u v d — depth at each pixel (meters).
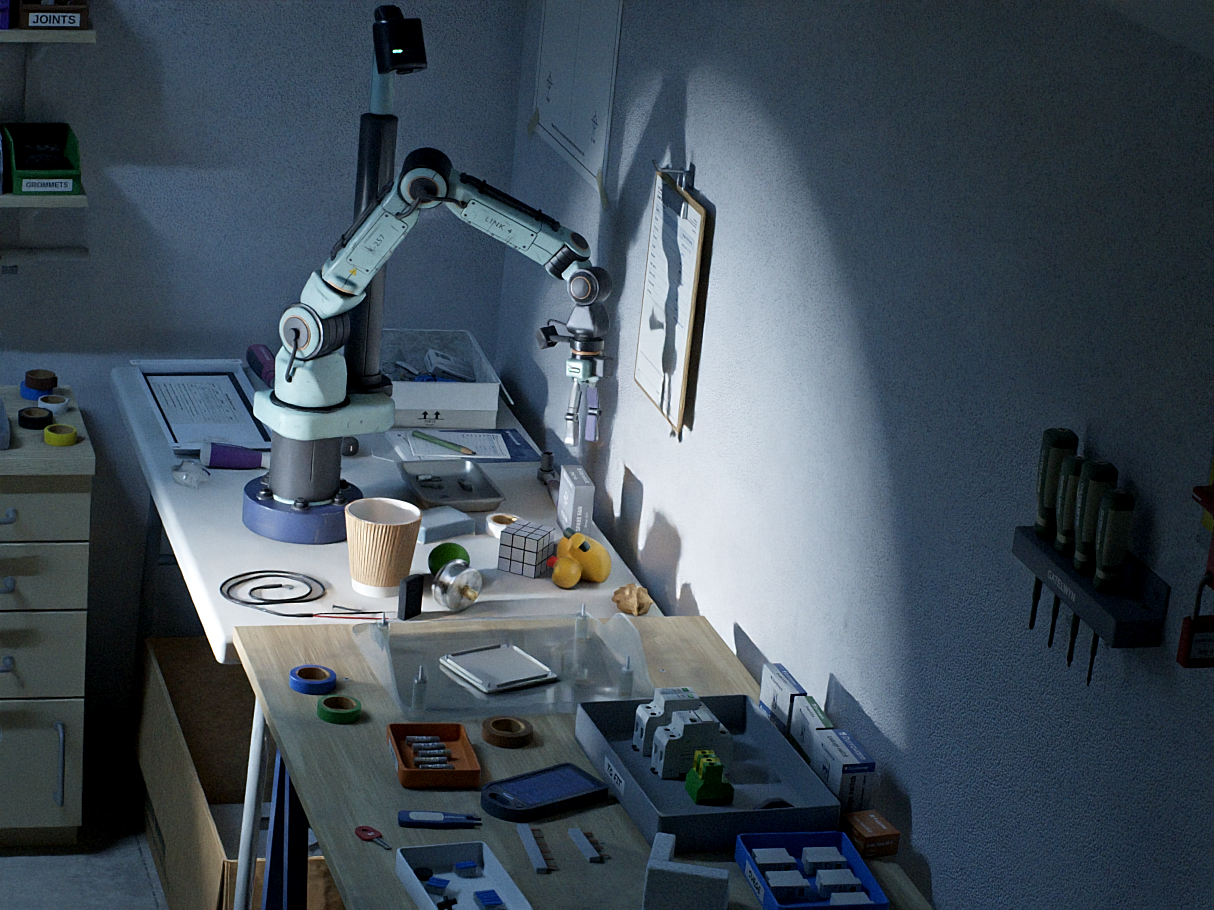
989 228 3.155
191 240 4.862
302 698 3.566
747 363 3.883
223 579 4.045
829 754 3.388
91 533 4.992
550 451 4.522
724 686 3.719
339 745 3.455
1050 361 3.017
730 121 3.936
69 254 4.791
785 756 3.469
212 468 4.442
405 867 3.131
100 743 5.119
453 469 4.503
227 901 4.182
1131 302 2.842
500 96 4.922
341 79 4.836
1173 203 2.756
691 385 4.100
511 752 3.482
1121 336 2.863
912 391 3.361
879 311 3.452
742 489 3.906
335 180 4.894
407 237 4.964
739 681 3.737
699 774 3.400
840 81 3.559
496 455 4.579
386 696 3.595
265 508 4.185
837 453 3.583
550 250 4.049
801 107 3.685
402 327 5.017
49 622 4.645
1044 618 3.035
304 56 4.806
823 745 3.405
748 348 3.879
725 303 3.963
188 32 4.738
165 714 4.635
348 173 4.896
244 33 4.765
